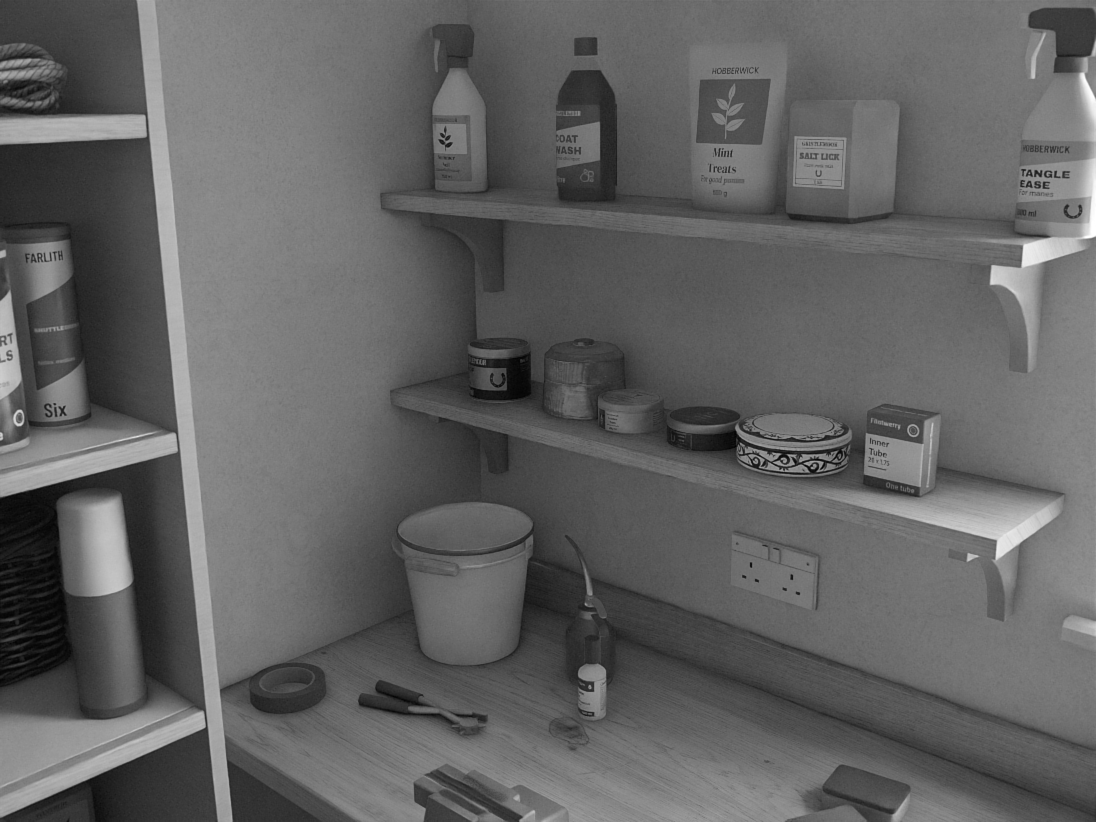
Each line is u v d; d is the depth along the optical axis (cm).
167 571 130.7
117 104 118.0
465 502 199.9
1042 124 123.9
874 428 144.5
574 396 176.4
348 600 197.0
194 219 164.5
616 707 174.3
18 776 118.8
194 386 168.9
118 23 114.8
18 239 119.3
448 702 176.4
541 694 178.4
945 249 126.2
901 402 155.6
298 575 188.4
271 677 181.0
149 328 122.6
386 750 163.8
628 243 181.4
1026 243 121.4
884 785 148.4
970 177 143.4
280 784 159.7
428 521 197.6
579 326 191.7
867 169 138.4
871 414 144.4
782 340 166.2
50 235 120.1
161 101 115.3
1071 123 122.0
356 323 188.5
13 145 135.7
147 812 147.6
